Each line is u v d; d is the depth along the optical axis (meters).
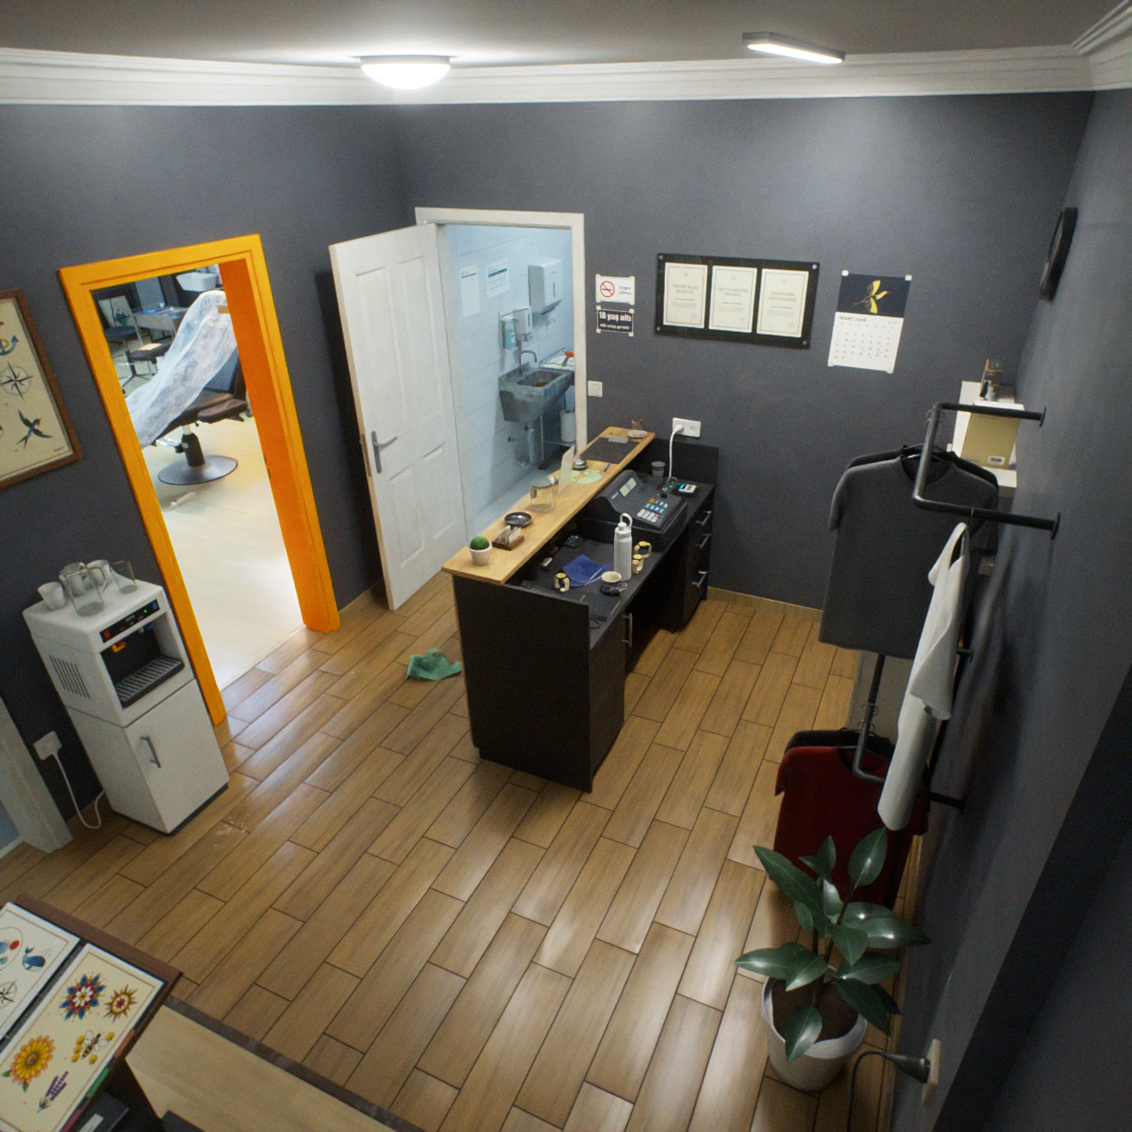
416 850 3.171
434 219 4.291
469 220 4.209
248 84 3.234
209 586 4.941
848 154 3.375
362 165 3.978
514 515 3.478
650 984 2.676
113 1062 1.571
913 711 1.852
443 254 4.477
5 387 2.665
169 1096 2.394
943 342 3.572
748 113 3.454
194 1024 2.578
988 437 2.688
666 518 3.716
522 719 3.371
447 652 4.318
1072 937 0.990
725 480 4.344
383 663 4.239
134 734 2.965
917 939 2.016
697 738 3.712
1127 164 1.891
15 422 2.716
